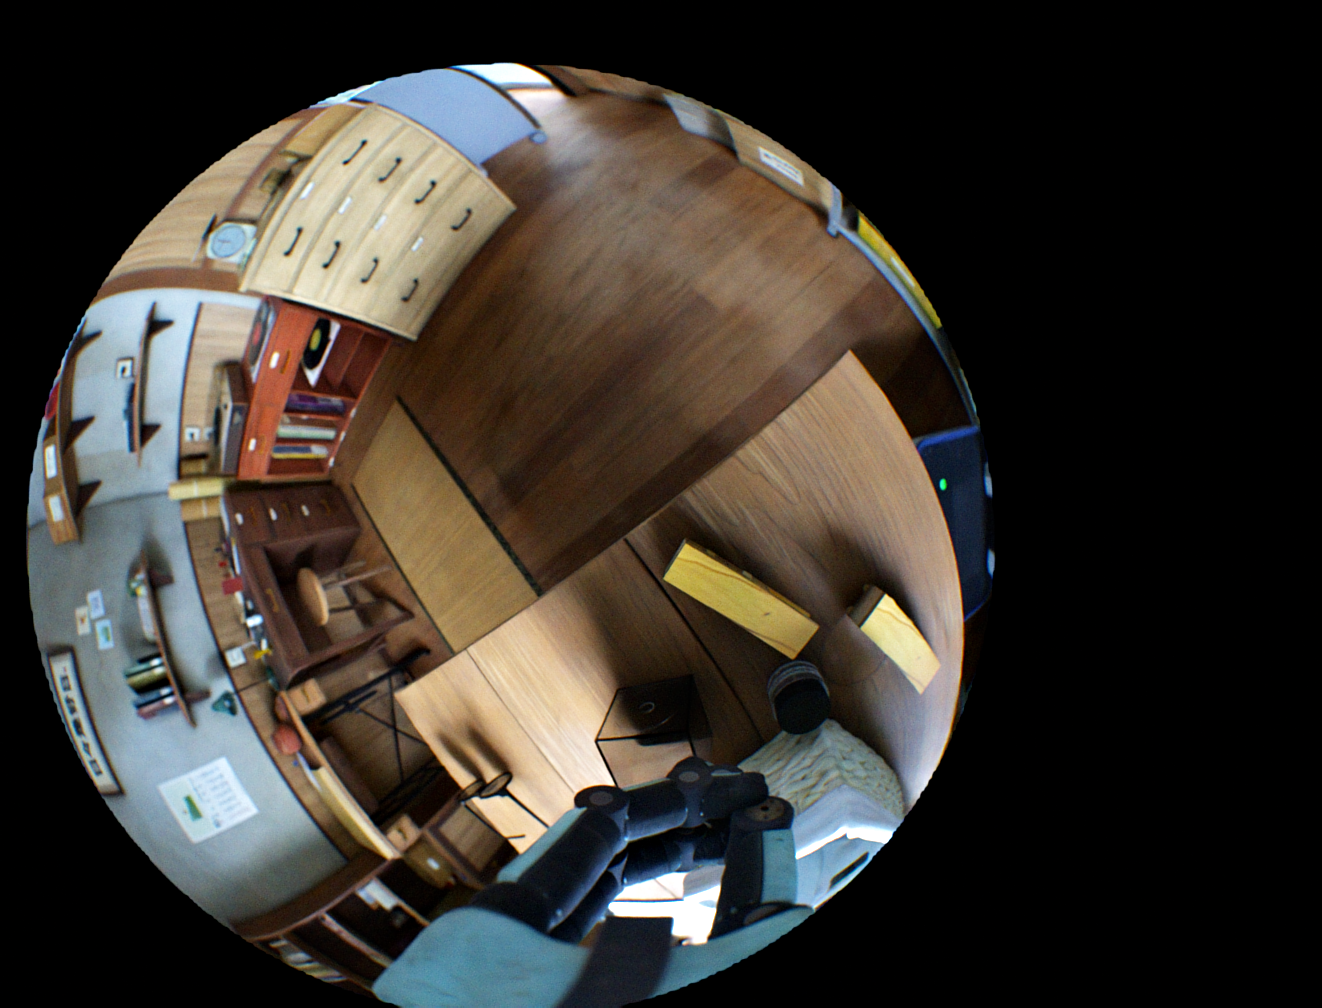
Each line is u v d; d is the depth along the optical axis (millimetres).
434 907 913
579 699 305
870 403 127
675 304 715
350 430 1625
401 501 1470
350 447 1649
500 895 53
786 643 168
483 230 913
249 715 1082
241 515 1207
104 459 767
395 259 850
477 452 1183
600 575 271
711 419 746
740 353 659
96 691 501
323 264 711
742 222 508
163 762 633
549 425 1008
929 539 109
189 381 965
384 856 802
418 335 1238
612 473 929
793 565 184
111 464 829
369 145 388
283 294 712
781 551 188
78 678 411
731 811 81
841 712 164
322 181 437
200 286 641
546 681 324
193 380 980
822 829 74
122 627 787
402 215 702
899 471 123
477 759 422
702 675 234
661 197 605
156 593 1019
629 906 319
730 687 224
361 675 1614
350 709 1256
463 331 1111
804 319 526
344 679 1533
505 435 1104
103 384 529
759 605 176
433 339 1198
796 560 183
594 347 873
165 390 885
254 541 1195
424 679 446
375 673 1679
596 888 73
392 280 924
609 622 274
